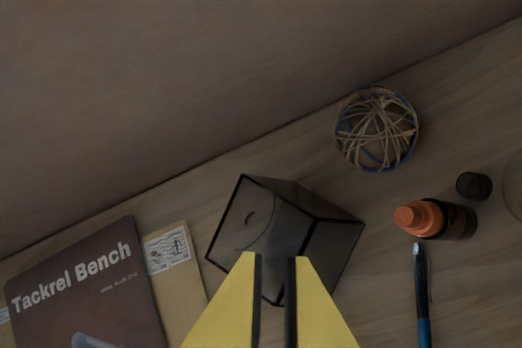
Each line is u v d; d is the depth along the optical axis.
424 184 0.663
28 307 0.894
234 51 0.577
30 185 0.737
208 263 0.777
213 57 0.578
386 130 0.623
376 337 0.674
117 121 0.646
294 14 0.545
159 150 0.734
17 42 0.488
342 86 0.694
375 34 0.608
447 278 0.645
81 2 0.464
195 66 0.585
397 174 0.677
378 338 0.673
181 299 0.784
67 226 0.892
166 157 0.756
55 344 0.866
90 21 0.487
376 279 0.679
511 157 0.624
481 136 0.639
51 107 0.589
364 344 0.680
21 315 0.900
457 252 0.642
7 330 0.920
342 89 0.701
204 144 0.748
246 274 0.198
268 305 0.736
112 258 0.830
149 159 0.750
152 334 0.792
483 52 0.644
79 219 0.877
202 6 0.504
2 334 0.925
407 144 0.661
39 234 0.894
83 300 0.848
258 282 0.197
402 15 0.587
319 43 0.599
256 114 0.708
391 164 0.644
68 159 0.698
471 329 0.630
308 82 0.667
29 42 0.492
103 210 0.868
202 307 0.771
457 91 0.653
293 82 0.659
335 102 0.718
